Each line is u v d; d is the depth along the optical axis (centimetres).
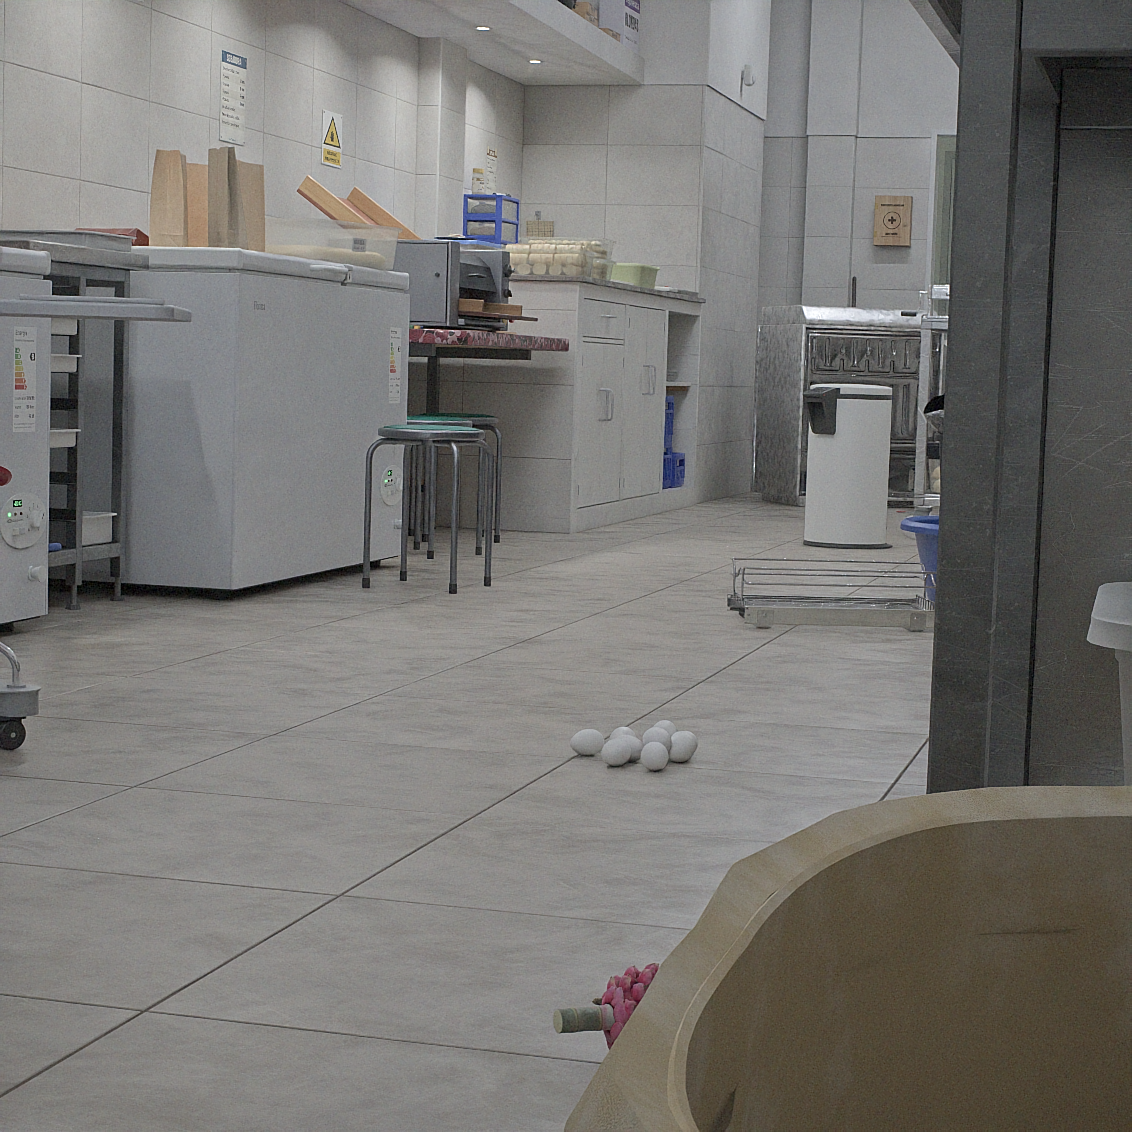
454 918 258.8
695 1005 37.0
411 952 243.2
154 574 591.3
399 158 931.0
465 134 1011.9
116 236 565.9
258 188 641.7
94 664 461.6
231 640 508.3
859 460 838.6
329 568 650.6
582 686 452.4
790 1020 47.2
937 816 53.6
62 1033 210.0
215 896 265.7
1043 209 152.7
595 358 895.4
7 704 357.9
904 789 349.5
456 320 768.0
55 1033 210.0
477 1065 204.5
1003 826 54.2
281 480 612.7
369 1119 188.9
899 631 569.6
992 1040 55.3
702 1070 38.0
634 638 536.8
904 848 52.1
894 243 1272.7
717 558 778.2
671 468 1058.7
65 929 248.1
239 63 772.0
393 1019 218.1
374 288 677.3
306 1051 207.0
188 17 732.3
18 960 234.8
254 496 595.6
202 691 428.9
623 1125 30.5
